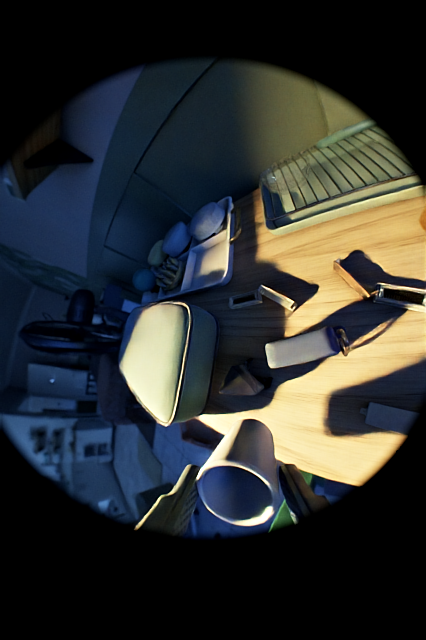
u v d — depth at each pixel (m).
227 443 0.067
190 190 0.324
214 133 0.189
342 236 0.123
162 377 0.152
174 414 0.129
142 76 0.090
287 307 0.150
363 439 0.057
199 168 0.265
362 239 0.106
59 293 2.740
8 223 0.385
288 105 0.119
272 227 0.196
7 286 1.351
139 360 0.211
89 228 0.479
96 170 0.256
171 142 0.210
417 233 0.063
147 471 1.118
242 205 0.280
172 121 0.170
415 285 0.063
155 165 0.259
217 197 0.337
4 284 1.262
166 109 0.145
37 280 1.827
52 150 0.151
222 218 0.268
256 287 0.191
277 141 0.182
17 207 0.312
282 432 0.103
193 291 0.267
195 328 0.168
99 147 0.202
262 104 0.128
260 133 0.176
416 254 0.064
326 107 0.098
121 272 0.893
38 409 3.027
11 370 1.670
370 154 0.098
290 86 0.092
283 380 0.126
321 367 0.106
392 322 0.073
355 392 0.078
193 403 0.148
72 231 0.493
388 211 0.086
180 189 0.323
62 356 2.644
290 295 0.153
